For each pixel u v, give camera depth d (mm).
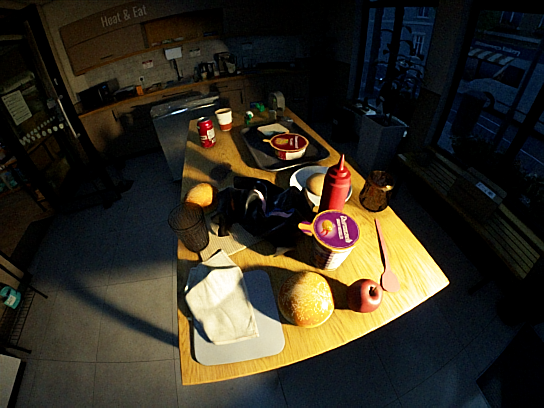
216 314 345
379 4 1678
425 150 1499
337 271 403
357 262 413
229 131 949
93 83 2320
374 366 857
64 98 1250
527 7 507
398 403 674
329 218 379
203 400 790
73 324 1034
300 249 453
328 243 337
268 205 557
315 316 304
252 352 294
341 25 2299
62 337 944
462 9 844
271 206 551
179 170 1975
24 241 1607
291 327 326
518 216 931
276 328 324
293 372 899
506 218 959
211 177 677
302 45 2815
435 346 849
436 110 1449
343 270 403
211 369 274
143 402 744
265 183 547
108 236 1686
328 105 3342
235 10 2109
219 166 724
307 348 295
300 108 2969
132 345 994
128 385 803
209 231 501
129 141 2600
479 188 968
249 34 2366
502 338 727
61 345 900
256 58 2810
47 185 1665
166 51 2303
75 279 1320
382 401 703
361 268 401
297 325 316
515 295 768
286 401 783
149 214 1891
